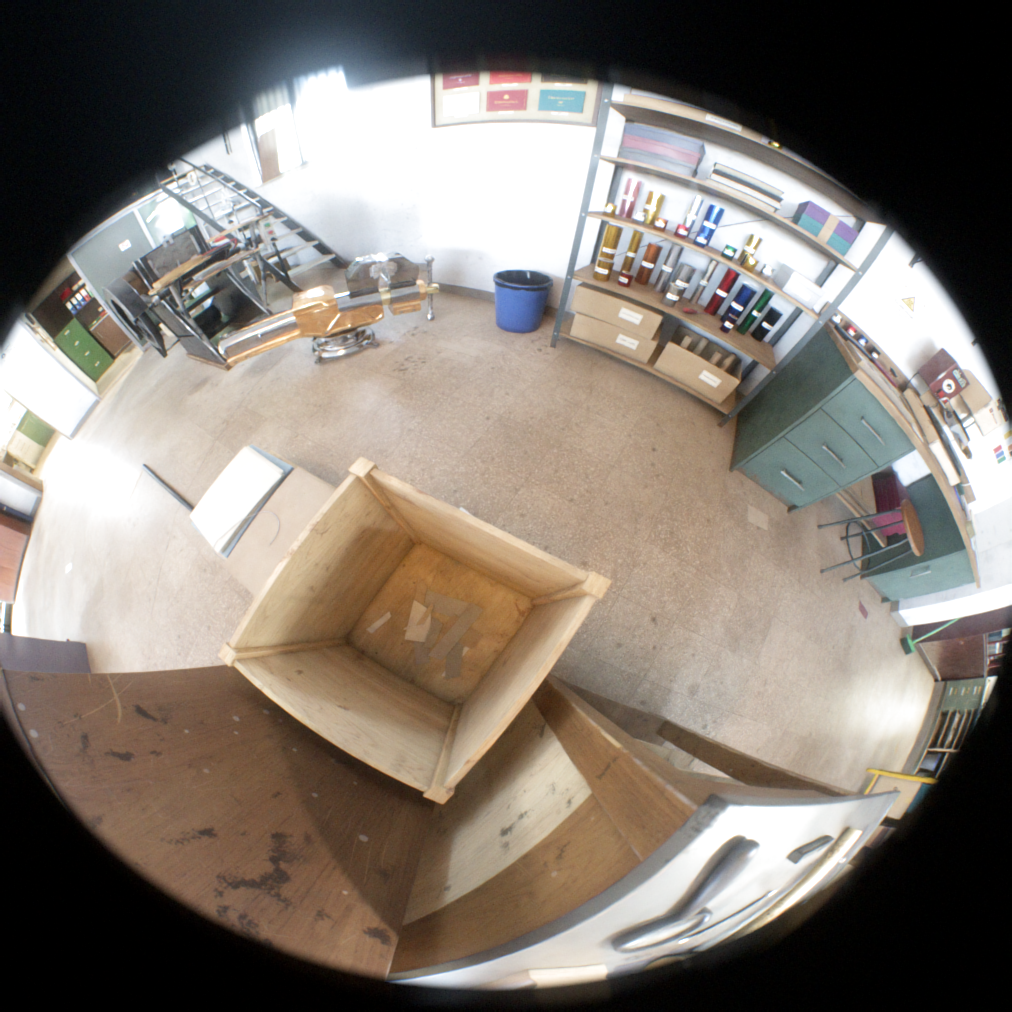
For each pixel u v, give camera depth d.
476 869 0.199
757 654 0.927
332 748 0.409
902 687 0.716
